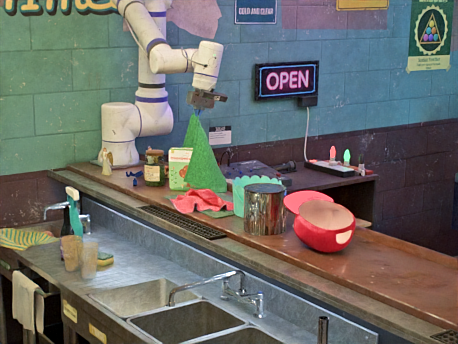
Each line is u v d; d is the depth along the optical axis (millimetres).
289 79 4666
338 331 2566
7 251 3552
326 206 2755
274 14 4548
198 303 2939
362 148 5177
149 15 3576
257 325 2732
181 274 3214
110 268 3274
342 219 2739
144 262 3350
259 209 2808
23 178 3846
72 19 3840
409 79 5315
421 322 2159
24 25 3707
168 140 4291
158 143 4257
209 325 2952
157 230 3458
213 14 4308
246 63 4500
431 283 2379
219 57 3318
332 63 4883
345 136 5066
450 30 5463
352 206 4728
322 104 4898
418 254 2619
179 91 4273
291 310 2749
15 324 3966
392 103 5263
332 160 4770
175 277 3180
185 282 3127
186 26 4222
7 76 3705
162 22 3824
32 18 3723
